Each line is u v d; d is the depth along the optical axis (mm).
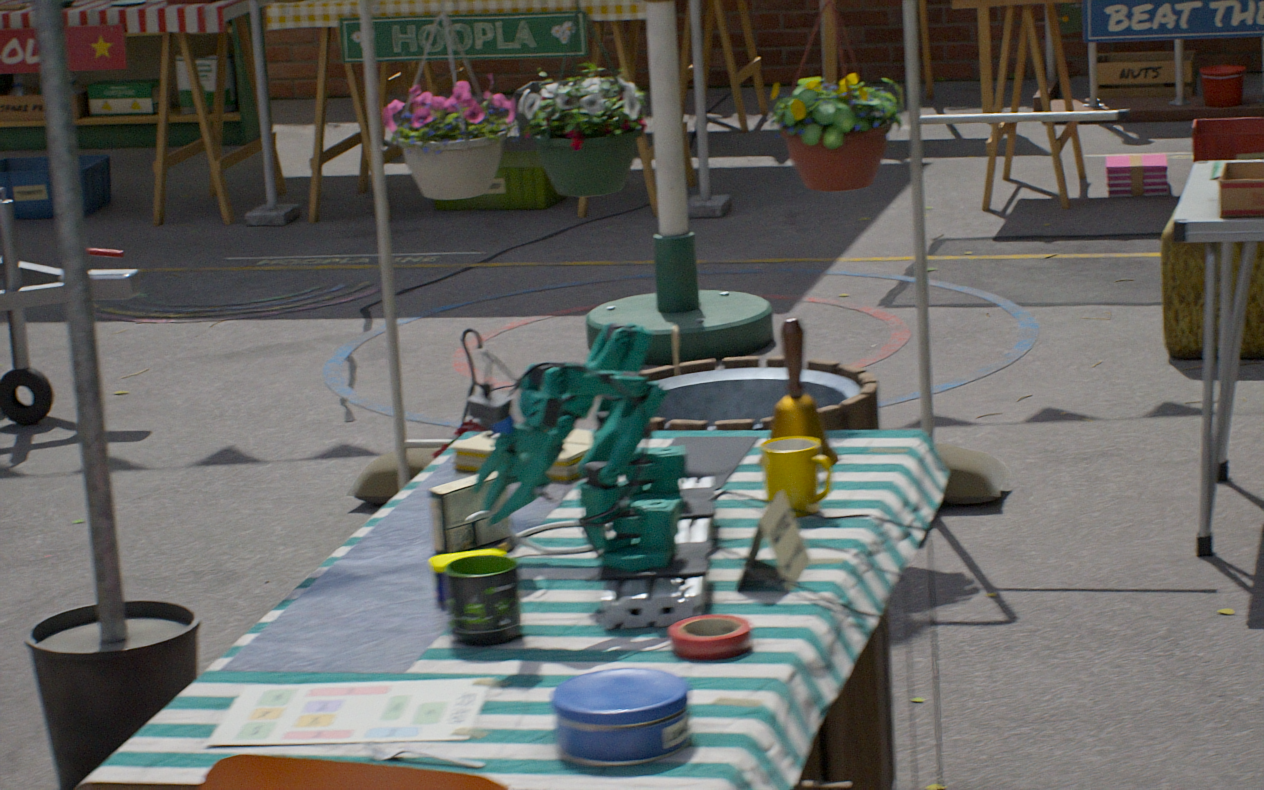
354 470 7782
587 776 3502
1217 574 6573
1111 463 7440
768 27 13436
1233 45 13054
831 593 4098
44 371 9033
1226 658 6064
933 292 9348
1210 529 6716
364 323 9392
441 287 9835
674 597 3985
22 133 12937
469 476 4745
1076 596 6486
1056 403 8010
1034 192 10778
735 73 12304
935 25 13290
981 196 10764
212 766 3495
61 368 9057
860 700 4802
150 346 9267
